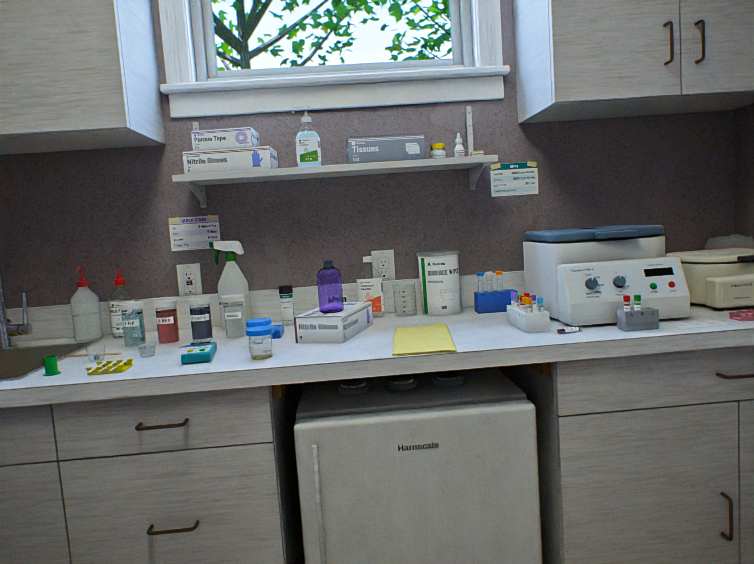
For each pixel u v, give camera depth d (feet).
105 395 3.761
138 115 4.819
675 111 5.637
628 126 5.795
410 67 5.819
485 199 5.775
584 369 4.014
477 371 4.910
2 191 5.484
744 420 4.123
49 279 5.585
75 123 4.531
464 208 5.770
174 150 5.546
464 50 5.765
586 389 4.028
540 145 5.759
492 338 4.230
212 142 5.084
